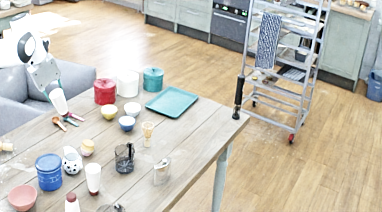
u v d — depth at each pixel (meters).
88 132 1.899
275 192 2.971
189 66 4.863
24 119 2.195
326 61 4.787
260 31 3.277
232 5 5.224
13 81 2.609
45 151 1.725
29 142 1.766
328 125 3.961
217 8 5.360
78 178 1.600
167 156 1.807
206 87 4.410
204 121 2.114
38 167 1.468
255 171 3.177
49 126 1.901
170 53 5.164
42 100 2.780
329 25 4.623
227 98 4.236
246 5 5.119
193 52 5.282
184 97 2.319
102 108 2.030
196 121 2.103
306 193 2.991
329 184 3.112
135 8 6.774
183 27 5.816
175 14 5.743
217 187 2.337
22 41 1.321
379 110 4.399
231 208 2.773
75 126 1.930
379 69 5.008
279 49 3.629
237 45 5.443
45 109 2.632
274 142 3.582
